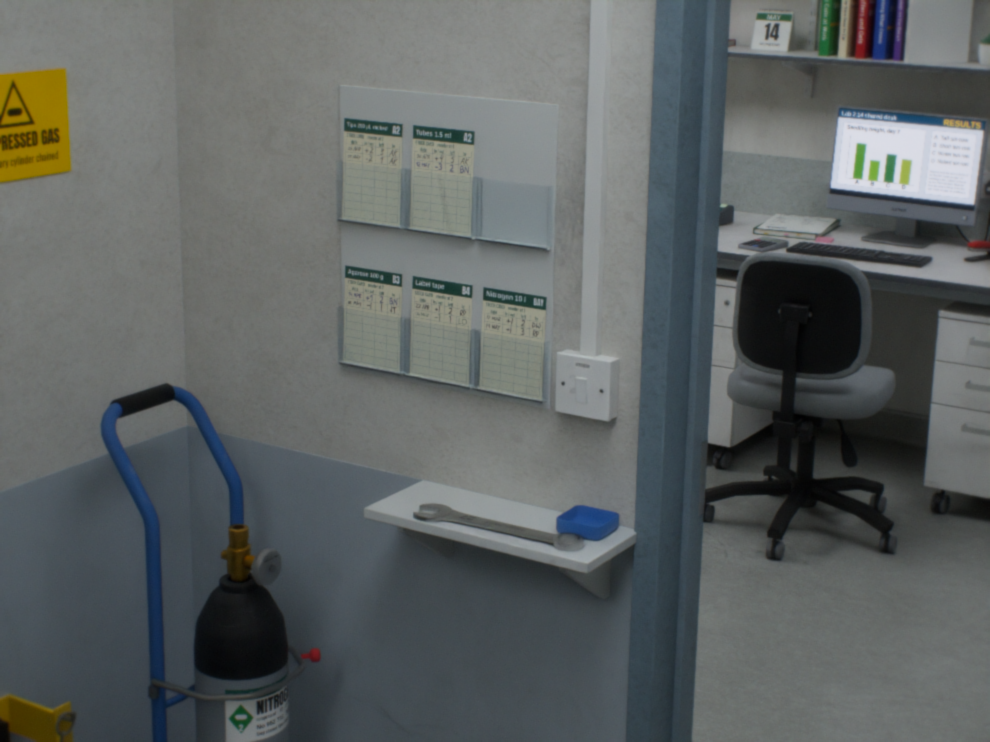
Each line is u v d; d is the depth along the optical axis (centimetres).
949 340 504.7
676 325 228.4
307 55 250.3
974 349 501.2
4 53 235.7
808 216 583.2
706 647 424.9
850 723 386.8
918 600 456.0
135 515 273.0
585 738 250.2
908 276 502.8
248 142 260.0
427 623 261.7
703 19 220.6
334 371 260.8
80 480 261.2
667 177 221.6
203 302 272.3
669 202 222.2
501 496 248.9
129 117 258.0
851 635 433.4
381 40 242.6
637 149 224.4
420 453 255.3
